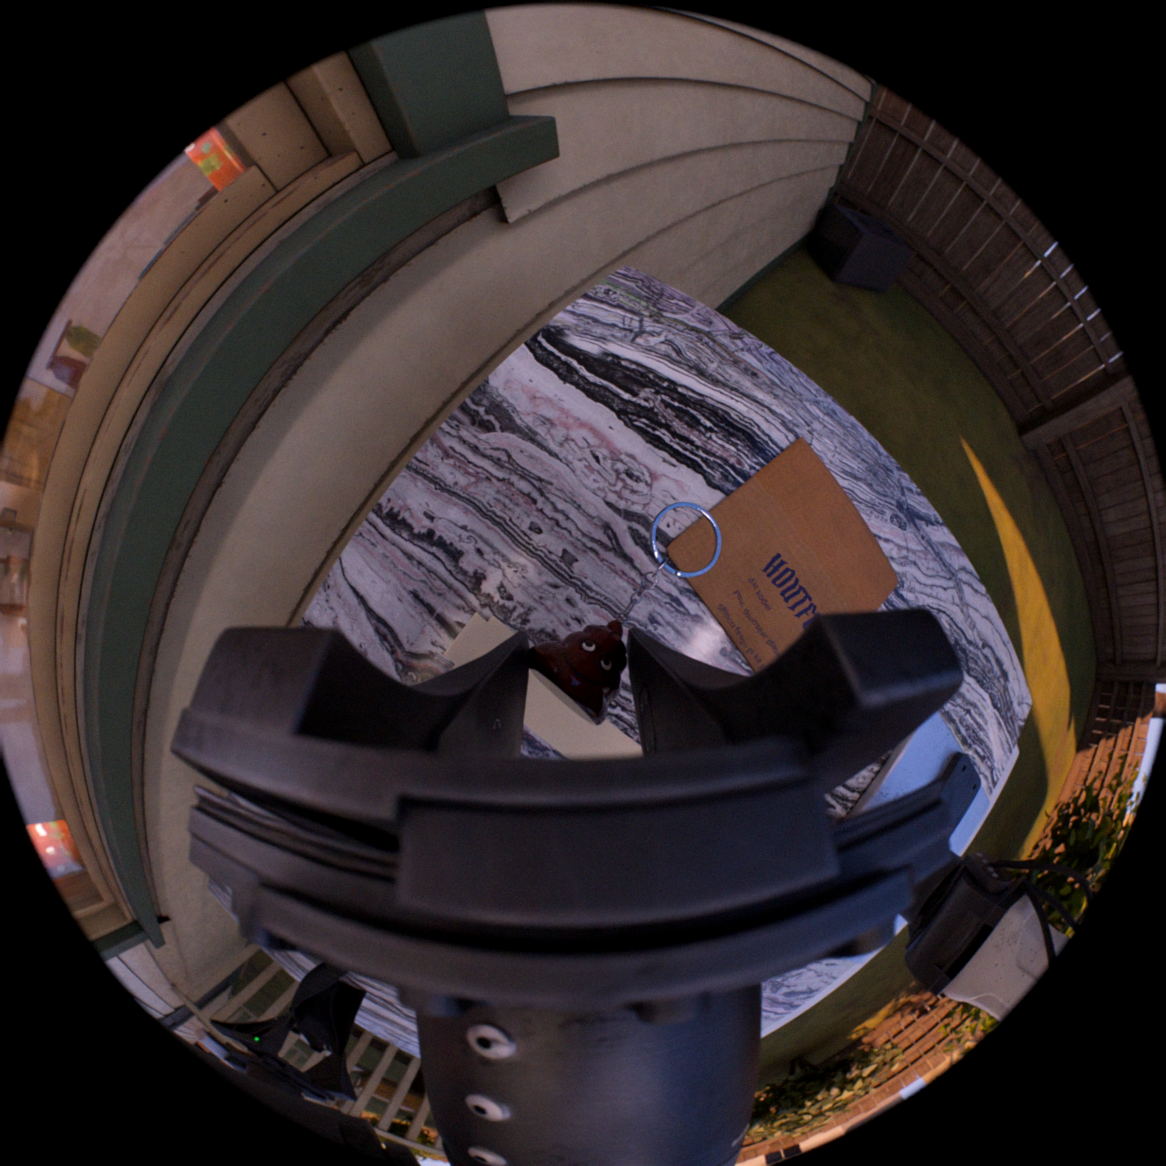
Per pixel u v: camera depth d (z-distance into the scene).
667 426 0.229
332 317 0.201
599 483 0.229
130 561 0.118
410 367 0.303
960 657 0.208
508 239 0.256
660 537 0.225
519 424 0.233
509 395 0.235
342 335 0.218
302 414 0.240
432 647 0.228
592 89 0.099
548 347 0.236
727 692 0.056
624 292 0.236
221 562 0.246
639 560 0.225
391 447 0.359
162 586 0.192
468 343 0.337
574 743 0.221
